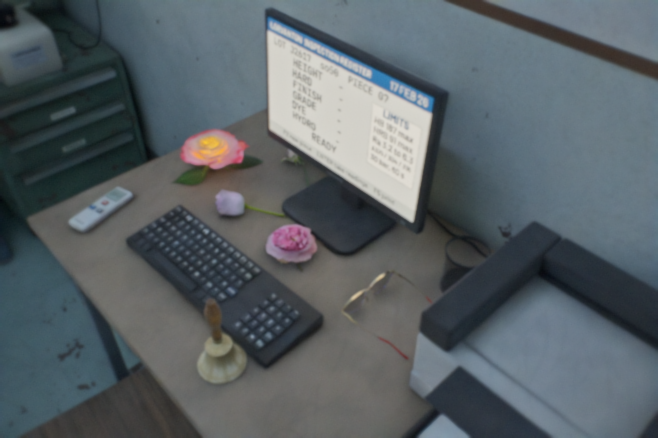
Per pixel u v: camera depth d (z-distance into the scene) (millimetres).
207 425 942
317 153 1239
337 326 1085
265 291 1119
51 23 2392
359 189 1185
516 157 1096
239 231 1272
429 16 1095
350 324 1088
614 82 893
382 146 1081
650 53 836
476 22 1025
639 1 815
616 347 869
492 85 1061
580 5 878
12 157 2100
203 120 2017
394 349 1048
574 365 847
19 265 2234
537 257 937
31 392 1836
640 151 913
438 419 920
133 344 1057
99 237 1260
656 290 884
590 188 1009
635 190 949
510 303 931
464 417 784
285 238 1204
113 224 1289
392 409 962
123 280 1169
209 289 1124
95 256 1218
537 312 917
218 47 1717
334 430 935
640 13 821
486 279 901
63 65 2133
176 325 1088
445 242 1246
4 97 1982
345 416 953
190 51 1856
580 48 908
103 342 1560
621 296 876
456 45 1080
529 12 943
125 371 1674
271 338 1039
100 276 1177
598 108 931
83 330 2010
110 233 1269
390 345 1054
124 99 2289
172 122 2224
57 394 1831
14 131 2060
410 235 1262
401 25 1156
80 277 1176
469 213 1258
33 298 2114
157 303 1126
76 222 1269
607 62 887
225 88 1798
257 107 1709
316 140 1223
